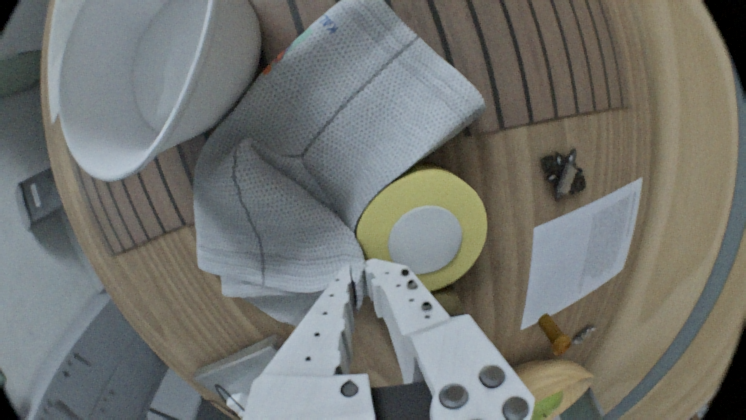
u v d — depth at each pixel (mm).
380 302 97
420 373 60
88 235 153
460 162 140
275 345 179
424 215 120
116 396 630
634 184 147
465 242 129
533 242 164
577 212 156
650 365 120
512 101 125
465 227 125
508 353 223
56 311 611
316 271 125
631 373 158
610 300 213
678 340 79
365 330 191
